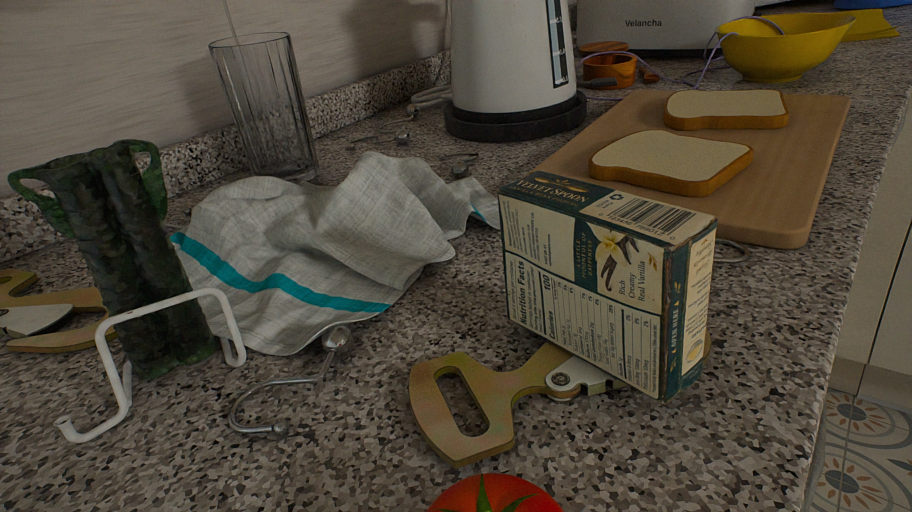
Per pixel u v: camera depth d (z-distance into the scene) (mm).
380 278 411
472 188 546
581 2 983
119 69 570
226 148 656
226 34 649
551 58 645
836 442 1348
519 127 654
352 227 467
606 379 298
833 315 339
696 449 266
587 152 567
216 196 491
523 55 634
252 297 419
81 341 386
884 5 1051
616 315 274
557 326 316
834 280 369
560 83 662
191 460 292
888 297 1254
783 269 384
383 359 344
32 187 535
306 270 434
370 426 298
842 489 1250
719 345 325
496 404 290
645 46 944
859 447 1335
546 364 314
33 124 527
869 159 520
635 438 274
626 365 284
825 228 425
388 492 262
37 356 388
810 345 319
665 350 263
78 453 307
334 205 465
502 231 326
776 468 254
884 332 1291
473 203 523
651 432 277
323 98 752
